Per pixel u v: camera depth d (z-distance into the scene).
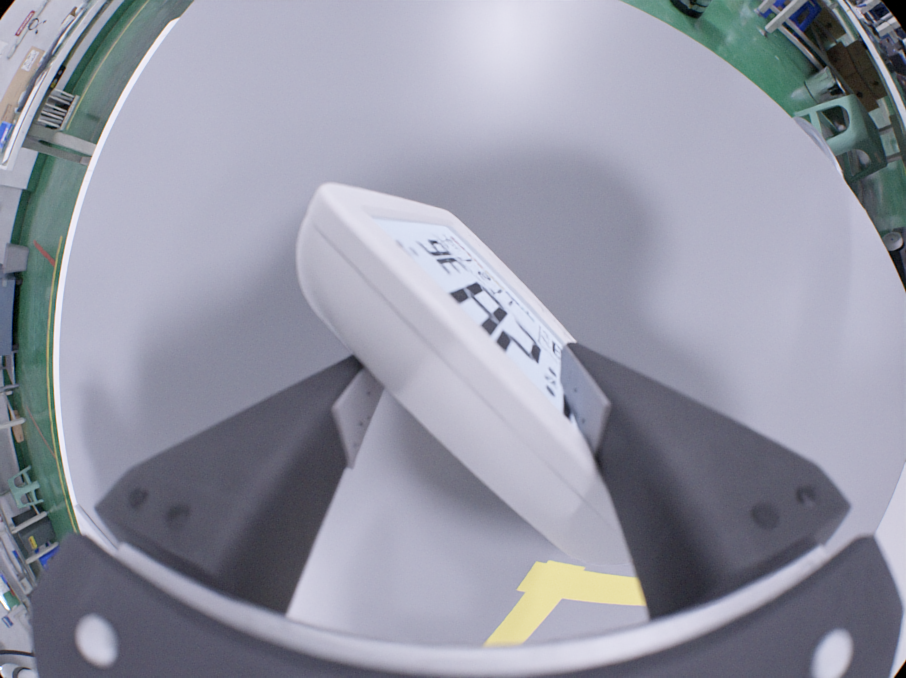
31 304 1.145
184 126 0.166
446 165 0.159
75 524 1.334
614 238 0.157
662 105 0.145
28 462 1.415
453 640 0.190
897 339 0.129
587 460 0.064
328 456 0.062
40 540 1.190
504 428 0.067
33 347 1.177
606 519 0.066
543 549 0.176
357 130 0.160
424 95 0.155
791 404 0.155
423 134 0.158
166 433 0.189
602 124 0.150
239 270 0.172
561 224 0.158
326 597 0.192
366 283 0.065
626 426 0.054
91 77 0.930
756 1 0.575
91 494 0.216
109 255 0.181
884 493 0.143
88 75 0.929
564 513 0.070
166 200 0.172
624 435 0.053
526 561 0.178
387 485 0.178
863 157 0.632
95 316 0.187
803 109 0.697
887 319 0.131
